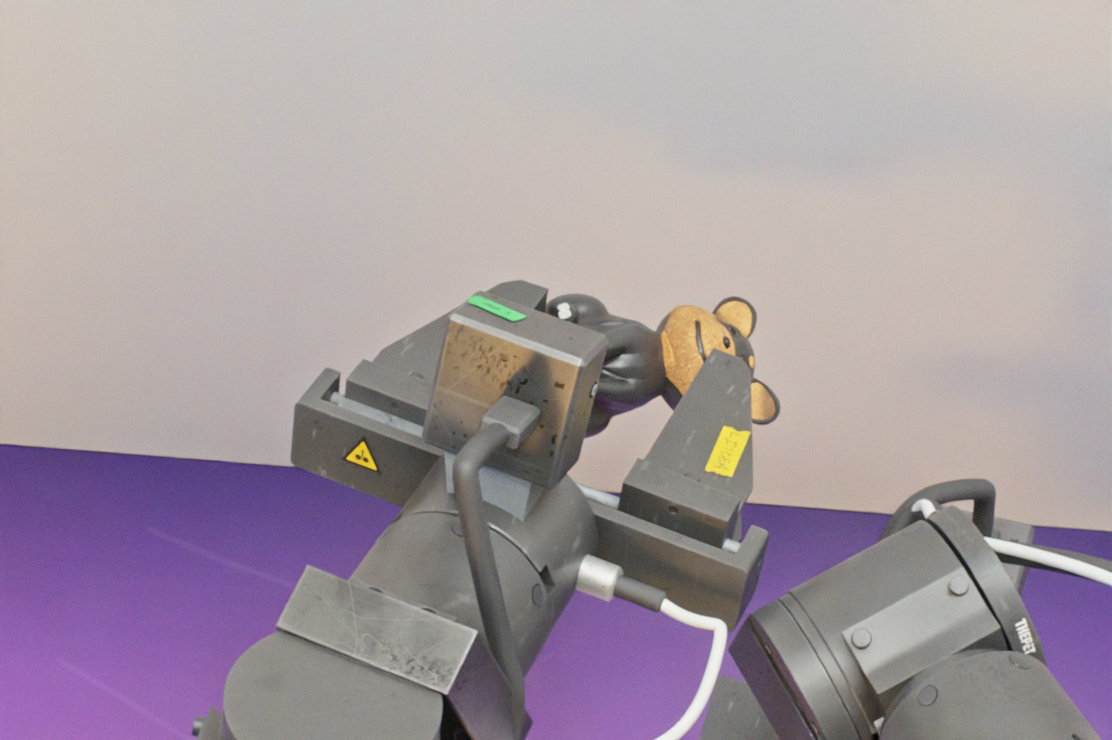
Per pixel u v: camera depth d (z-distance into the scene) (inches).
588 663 44.11
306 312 42.36
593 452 45.03
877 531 45.63
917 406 43.04
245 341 43.19
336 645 27.47
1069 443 43.54
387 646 27.42
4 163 39.84
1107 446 43.51
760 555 31.10
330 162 39.13
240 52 37.26
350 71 37.39
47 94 38.40
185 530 45.51
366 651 27.41
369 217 40.15
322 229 40.50
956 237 39.30
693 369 34.21
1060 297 40.29
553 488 30.61
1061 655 44.28
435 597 28.76
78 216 40.77
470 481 27.57
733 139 37.89
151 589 44.84
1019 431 43.38
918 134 37.44
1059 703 28.72
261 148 39.00
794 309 41.14
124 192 40.17
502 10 36.06
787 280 40.54
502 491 29.84
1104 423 42.97
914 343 41.61
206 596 44.77
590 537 30.97
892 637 29.63
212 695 43.71
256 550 45.30
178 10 36.64
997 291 40.31
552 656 44.18
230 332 43.01
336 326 42.61
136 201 40.33
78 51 37.55
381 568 29.24
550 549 30.16
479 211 39.79
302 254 41.08
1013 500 45.12
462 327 29.01
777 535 45.57
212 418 45.19
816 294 40.77
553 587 30.15
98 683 43.81
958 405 42.91
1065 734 28.19
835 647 29.86
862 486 45.17
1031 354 41.58
